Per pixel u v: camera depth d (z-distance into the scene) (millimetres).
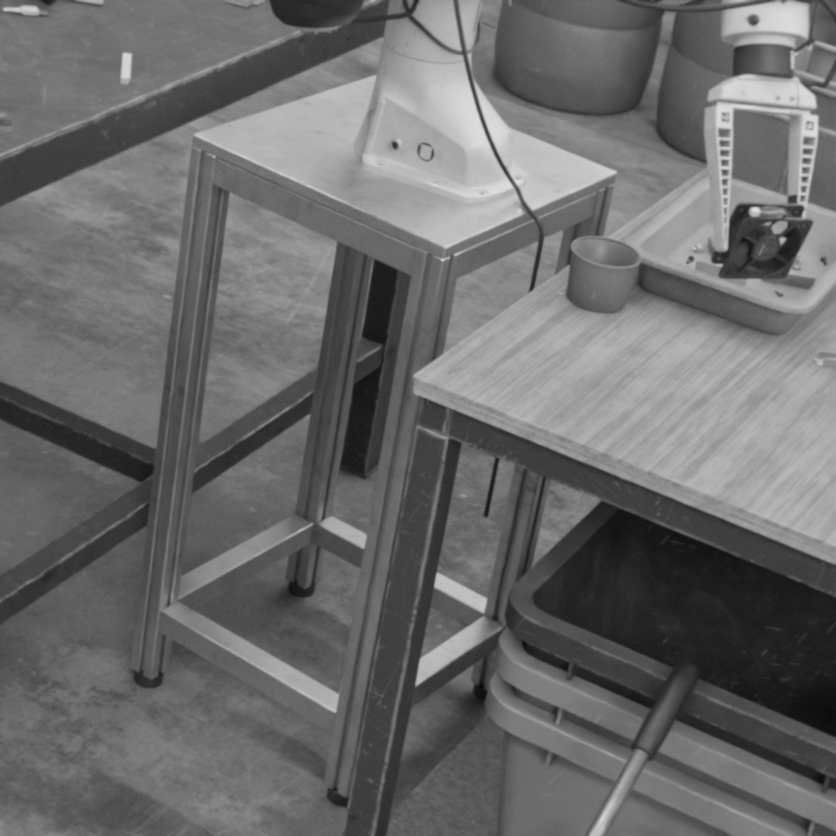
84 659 3171
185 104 2772
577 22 5298
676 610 2716
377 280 3583
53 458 3636
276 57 2937
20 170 2502
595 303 2486
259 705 3142
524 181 2765
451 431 2302
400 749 2534
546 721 2470
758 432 2302
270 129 2800
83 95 2650
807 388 2411
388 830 2674
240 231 4522
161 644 3101
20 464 3603
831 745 2306
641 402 2319
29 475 3578
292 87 5279
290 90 5259
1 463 3596
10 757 2955
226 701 3138
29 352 3936
